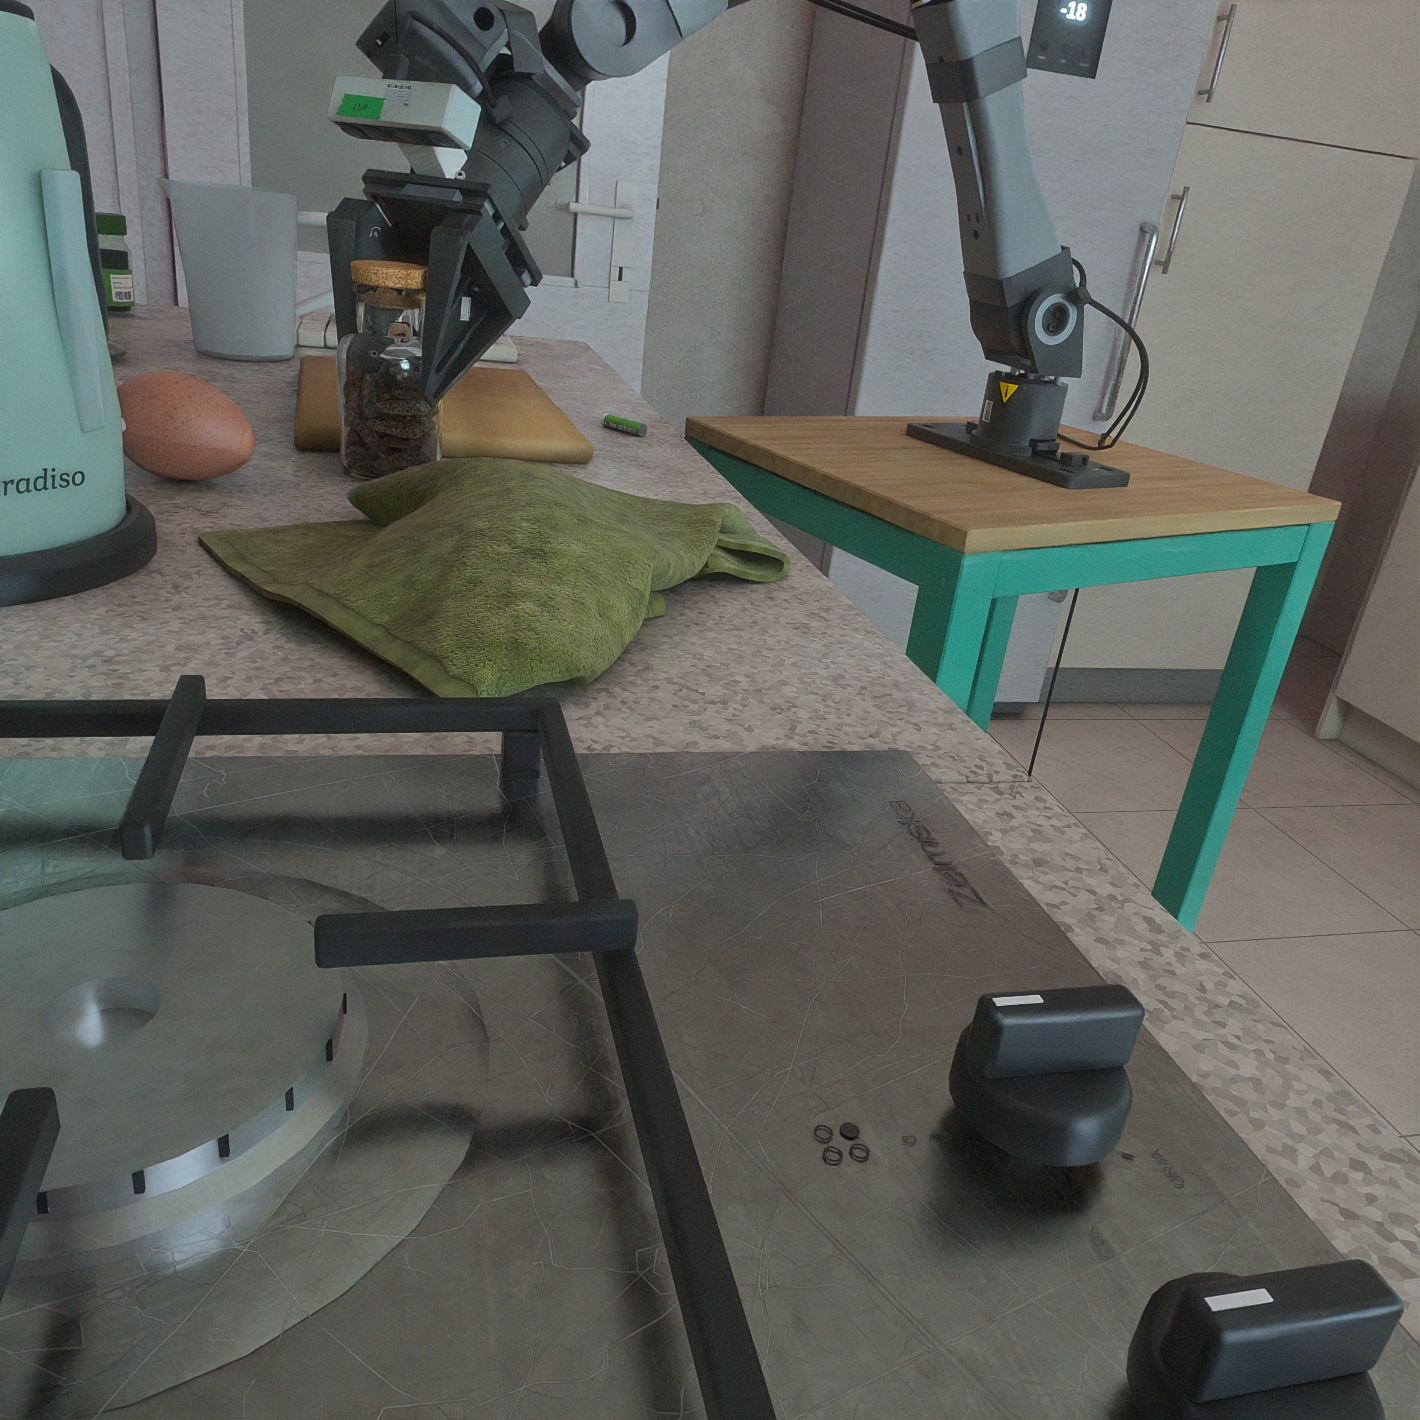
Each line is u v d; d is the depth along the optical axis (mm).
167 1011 231
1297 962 1966
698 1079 253
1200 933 2015
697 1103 246
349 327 694
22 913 254
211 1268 195
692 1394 187
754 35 2589
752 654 504
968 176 834
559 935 244
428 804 348
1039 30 2108
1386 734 2782
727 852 342
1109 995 239
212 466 633
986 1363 198
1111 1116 231
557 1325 195
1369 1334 176
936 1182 234
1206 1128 257
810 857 345
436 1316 194
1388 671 2705
